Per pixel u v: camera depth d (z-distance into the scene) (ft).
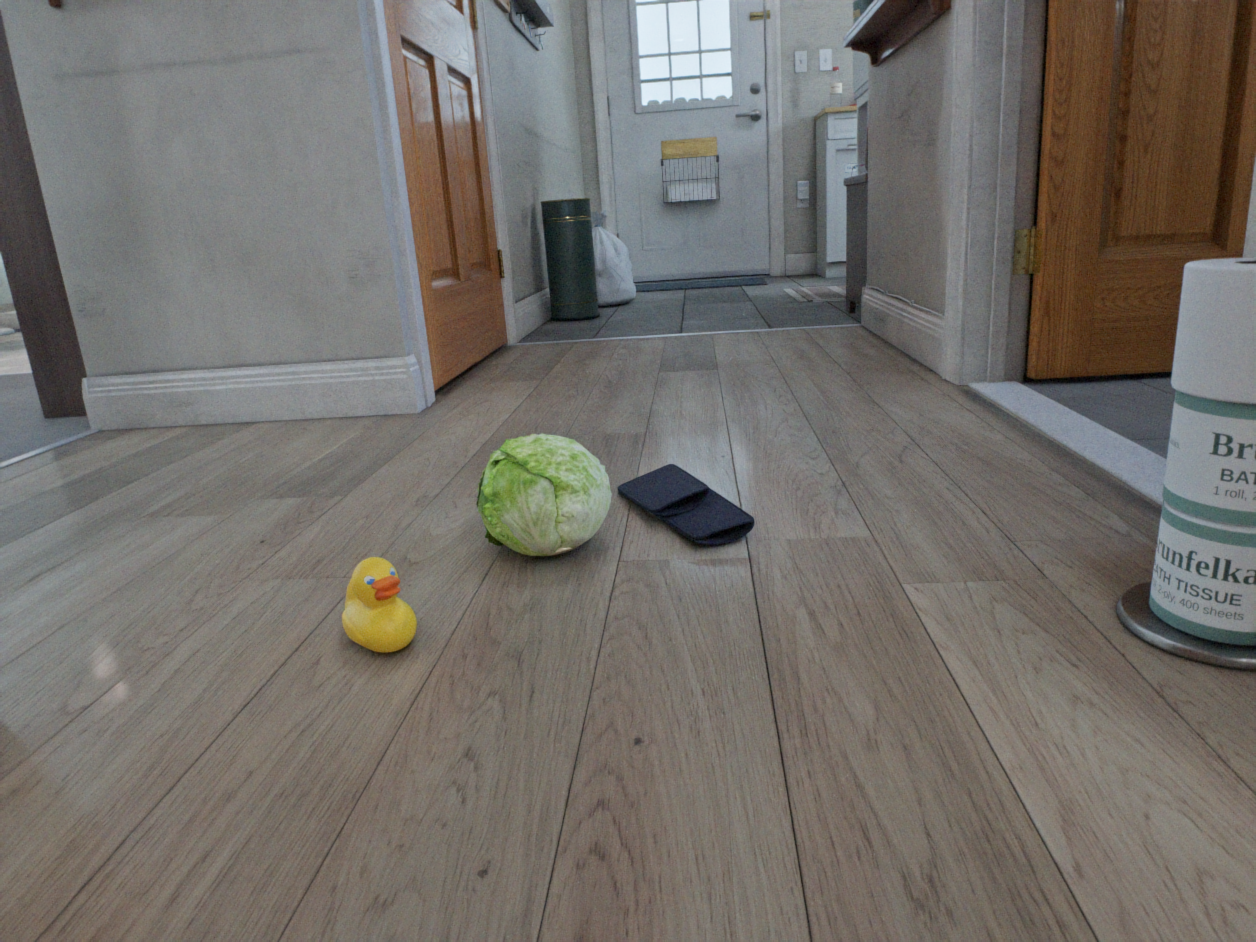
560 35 13.777
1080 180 5.043
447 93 7.112
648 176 15.862
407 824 1.775
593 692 2.238
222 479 4.584
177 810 1.861
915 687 2.149
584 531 3.044
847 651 2.351
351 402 5.953
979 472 3.801
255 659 2.538
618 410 5.570
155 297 5.869
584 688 2.260
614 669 2.346
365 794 1.882
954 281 5.547
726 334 8.750
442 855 1.678
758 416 5.143
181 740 2.133
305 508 3.971
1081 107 4.915
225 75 5.370
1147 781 1.731
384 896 1.579
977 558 2.898
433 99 6.822
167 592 3.088
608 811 1.776
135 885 1.638
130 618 2.884
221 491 4.355
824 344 7.681
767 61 15.050
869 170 8.207
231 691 2.360
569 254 10.732
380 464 4.658
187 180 5.599
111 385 6.071
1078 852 1.558
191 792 1.922
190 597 3.030
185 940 1.497
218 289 5.817
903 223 6.986
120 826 1.815
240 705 2.284
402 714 2.194
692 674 2.292
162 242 5.743
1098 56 4.827
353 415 5.982
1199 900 1.422
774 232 15.960
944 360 5.802
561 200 10.515
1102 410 4.724
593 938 1.455
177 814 1.847
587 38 15.187
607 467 4.291
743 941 1.426
